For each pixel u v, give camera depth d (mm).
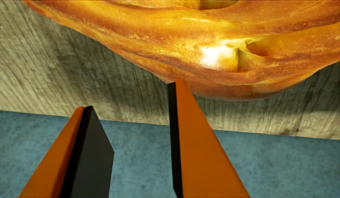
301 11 95
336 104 220
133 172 270
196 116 67
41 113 290
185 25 117
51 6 123
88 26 126
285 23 101
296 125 248
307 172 256
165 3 108
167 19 117
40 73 239
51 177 65
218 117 254
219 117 254
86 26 127
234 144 271
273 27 104
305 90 212
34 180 66
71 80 241
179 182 57
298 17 97
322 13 94
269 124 252
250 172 261
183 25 117
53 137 289
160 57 126
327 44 112
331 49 113
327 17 95
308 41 113
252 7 97
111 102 258
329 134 252
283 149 266
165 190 261
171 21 117
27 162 282
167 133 281
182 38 119
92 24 124
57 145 74
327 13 94
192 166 56
